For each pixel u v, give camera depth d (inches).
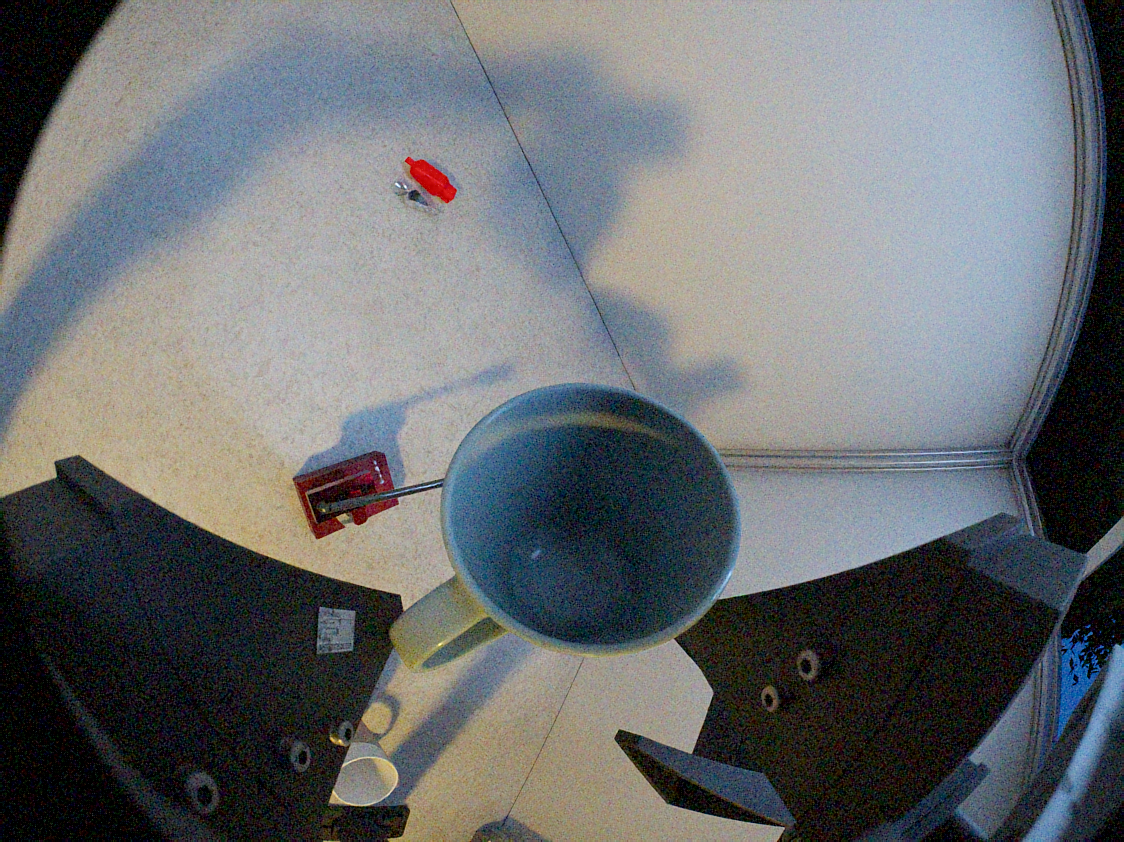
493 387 19.17
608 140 18.53
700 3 10.99
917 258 16.24
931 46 7.79
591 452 5.27
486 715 15.58
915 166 12.88
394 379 14.00
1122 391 13.35
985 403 19.61
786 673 2.02
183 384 5.87
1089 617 11.50
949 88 8.90
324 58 7.80
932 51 7.97
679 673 21.43
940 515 21.53
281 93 6.80
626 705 20.51
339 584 2.02
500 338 19.65
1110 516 13.51
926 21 6.89
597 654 2.44
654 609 4.18
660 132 17.28
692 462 4.42
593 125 18.05
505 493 4.80
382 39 9.96
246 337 8.11
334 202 10.66
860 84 11.29
